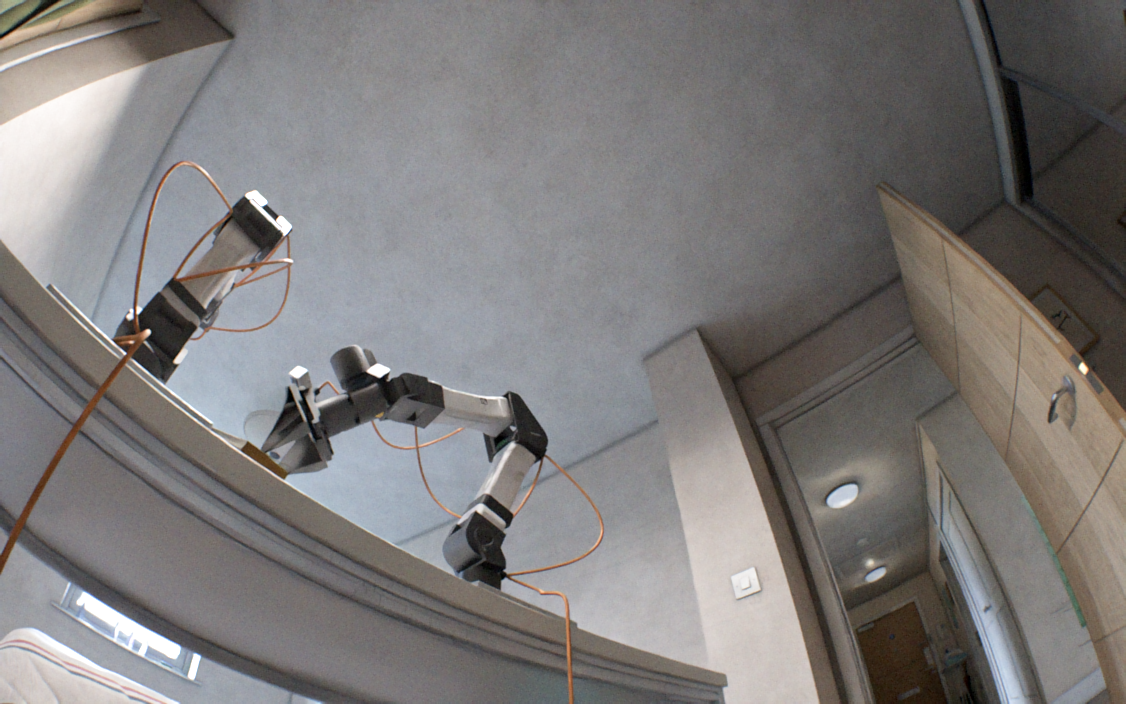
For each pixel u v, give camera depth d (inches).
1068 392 27.08
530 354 93.98
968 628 122.46
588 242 79.61
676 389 84.08
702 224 77.50
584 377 97.83
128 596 24.48
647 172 72.11
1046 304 54.29
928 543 167.72
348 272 82.01
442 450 111.40
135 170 58.74
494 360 94.77
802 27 56.40
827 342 87.66
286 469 25.55
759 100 64.20
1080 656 41.82
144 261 77.85
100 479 14.18
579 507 104.94
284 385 98.60
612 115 66.62
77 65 29.32
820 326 90.78
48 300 10.01
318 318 87.89
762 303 87.27
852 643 52.66
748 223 77.20
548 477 117.73
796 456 117.19
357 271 81.96
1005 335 37.90
